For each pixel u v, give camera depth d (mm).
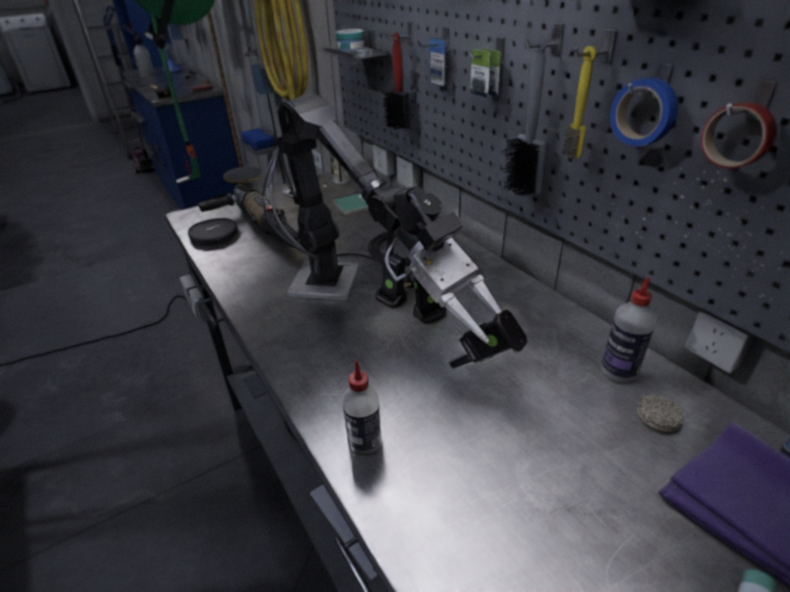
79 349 2544
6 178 4541
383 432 900
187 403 2212
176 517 1772
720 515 725
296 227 1558
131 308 2814
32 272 3180
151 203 3961
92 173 4551
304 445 896
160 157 3611
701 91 773
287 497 1817
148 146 3939
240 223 1596
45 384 2347
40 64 7112
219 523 1747
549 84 1007
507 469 828
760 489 758
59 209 3943
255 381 2014
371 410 834
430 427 905
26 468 1968
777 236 751
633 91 787
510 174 1186
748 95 722
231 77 2954
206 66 3342
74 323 2723
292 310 1209
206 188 3416
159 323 2691
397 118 1410
